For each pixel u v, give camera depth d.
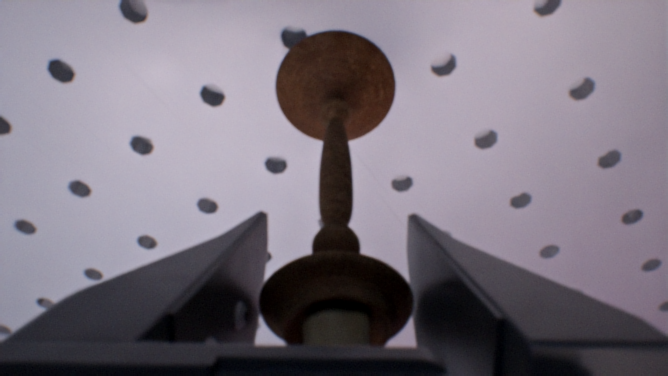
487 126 0.244
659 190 0.270
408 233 0.135
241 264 0.106
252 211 0.277
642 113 0.240
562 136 0.248
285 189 0.267
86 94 0.231
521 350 0.064
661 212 0.280
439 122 0.242
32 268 0.304
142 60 0.221
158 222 0.281
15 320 0.335
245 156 0.254
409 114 0.239
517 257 0.301
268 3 0.206
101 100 0.233
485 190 0.269
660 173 0.262
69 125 0.241
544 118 0.241
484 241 0.292
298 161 0.256
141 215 0.278
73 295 0.074
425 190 0.268
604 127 0.245
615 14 0.210
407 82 0.229
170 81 0.228
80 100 0.233
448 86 0.230
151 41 0.216
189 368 0.054
